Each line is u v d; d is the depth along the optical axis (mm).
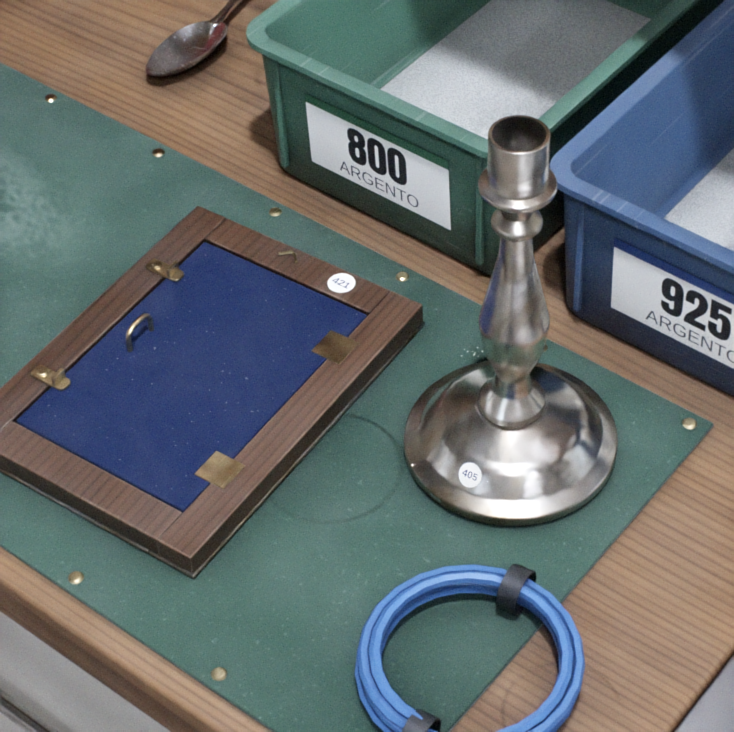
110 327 994
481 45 1176
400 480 931
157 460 926
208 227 1046
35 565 902
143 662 863
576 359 985
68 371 972
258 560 899
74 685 982
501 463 903
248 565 897
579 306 994
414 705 838
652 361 986
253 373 966
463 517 913
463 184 995
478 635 863
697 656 853
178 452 930
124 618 878
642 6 1194
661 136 1021
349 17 1100
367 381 974
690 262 918
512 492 903
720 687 841
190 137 1132
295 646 863
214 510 902
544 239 1046
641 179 1023
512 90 1142
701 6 1073
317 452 946
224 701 847
